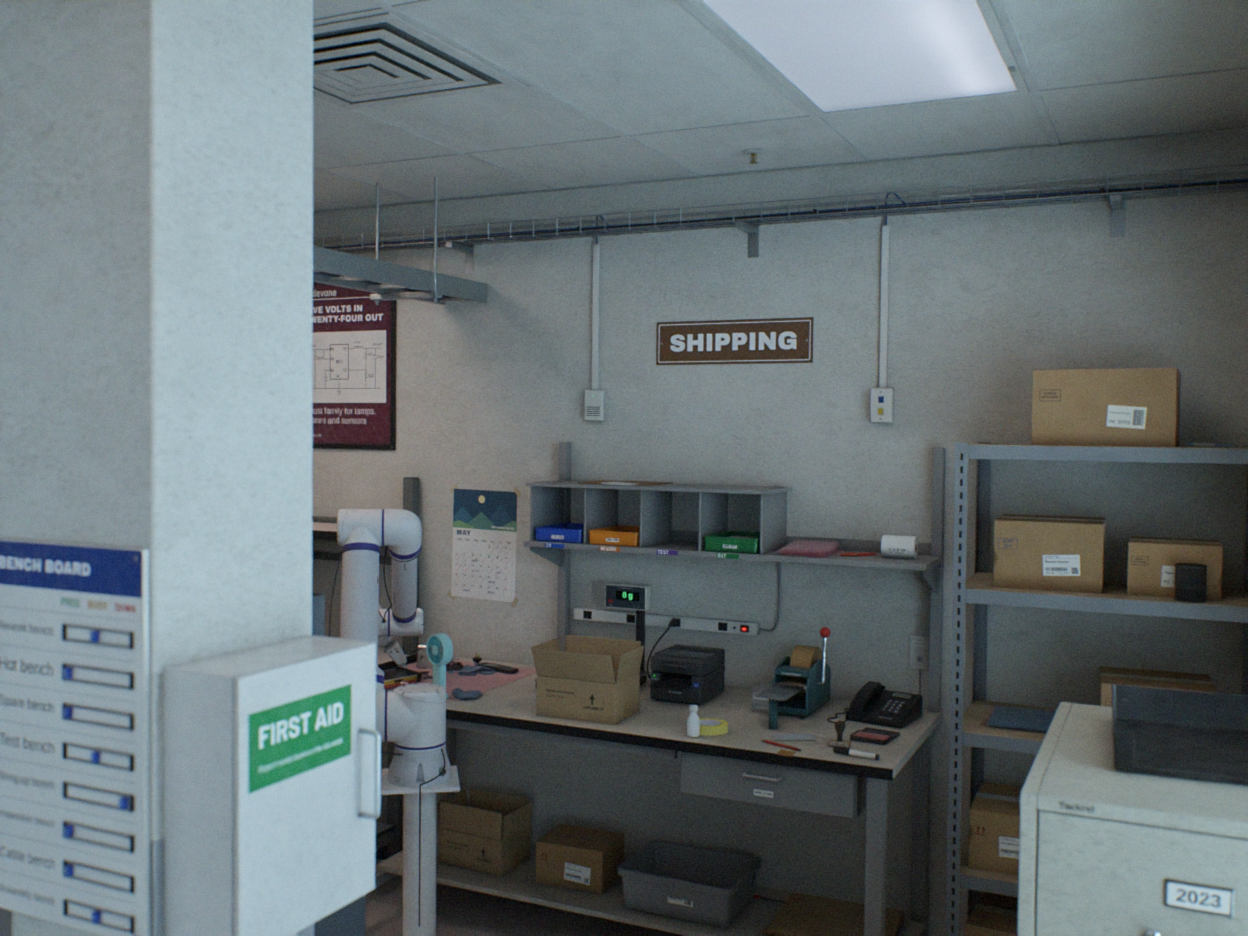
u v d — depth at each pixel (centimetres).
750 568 419.5
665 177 425.9
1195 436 356.5
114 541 149.3
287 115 166.3
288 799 151.2
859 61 289.2
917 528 393.5
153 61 144.7
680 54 286.3
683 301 428.2
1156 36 269.8
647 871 414.4
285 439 167.4
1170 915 157.4
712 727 354.4
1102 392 330.1
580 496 448.5
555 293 451.1
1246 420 350.5
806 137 365.8
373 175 427.7
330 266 378.1
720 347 421.9
